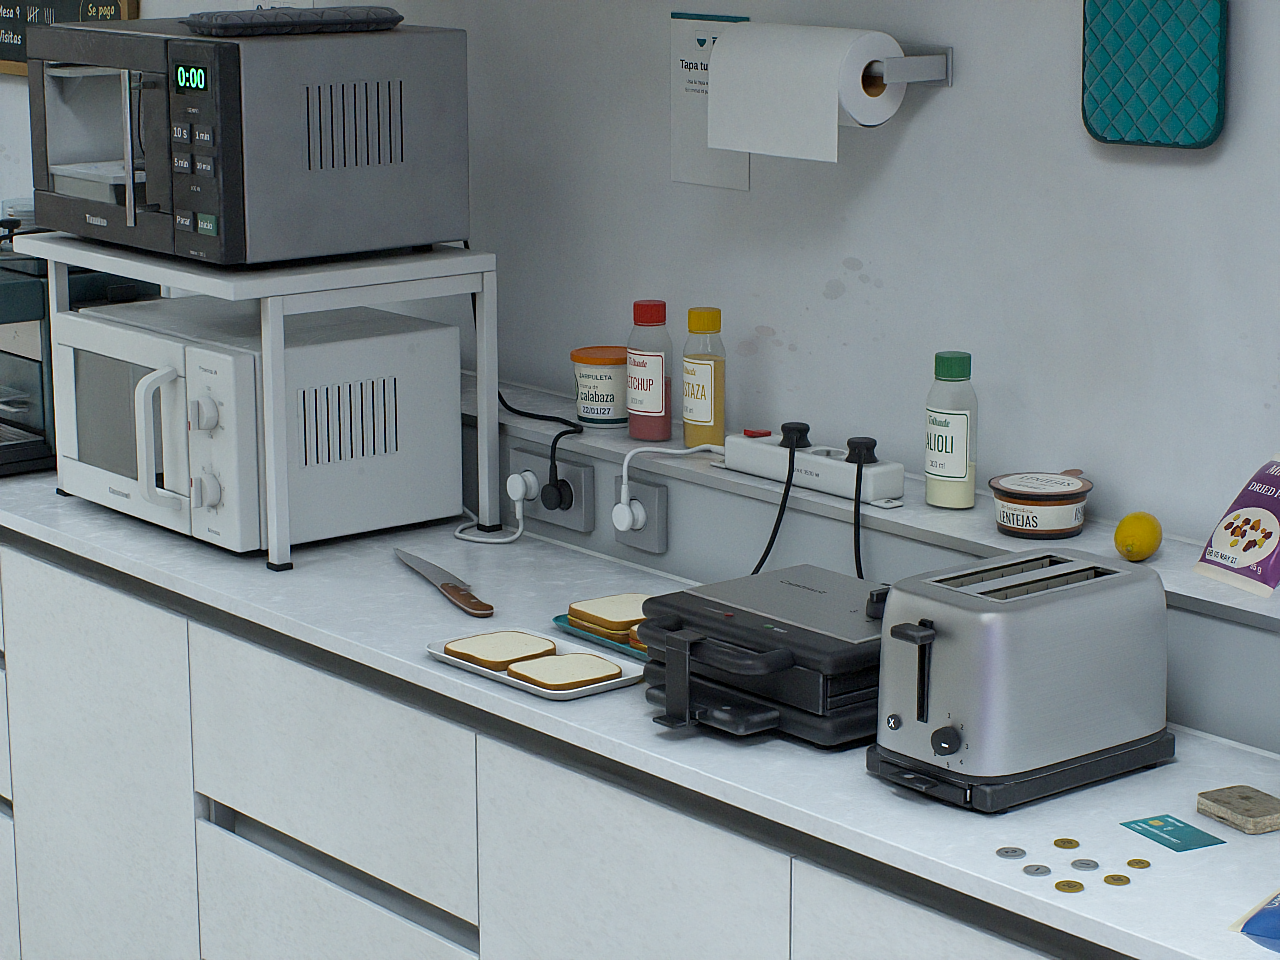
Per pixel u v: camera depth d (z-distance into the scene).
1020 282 3.179
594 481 3.553
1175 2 2.918
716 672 2.880
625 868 2.882
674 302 3.652
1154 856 2.499
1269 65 2.872
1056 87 3.098
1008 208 3.178
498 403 3.808
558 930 2.988
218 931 3.559
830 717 2.773
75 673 3.765
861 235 3.367
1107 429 3.109
